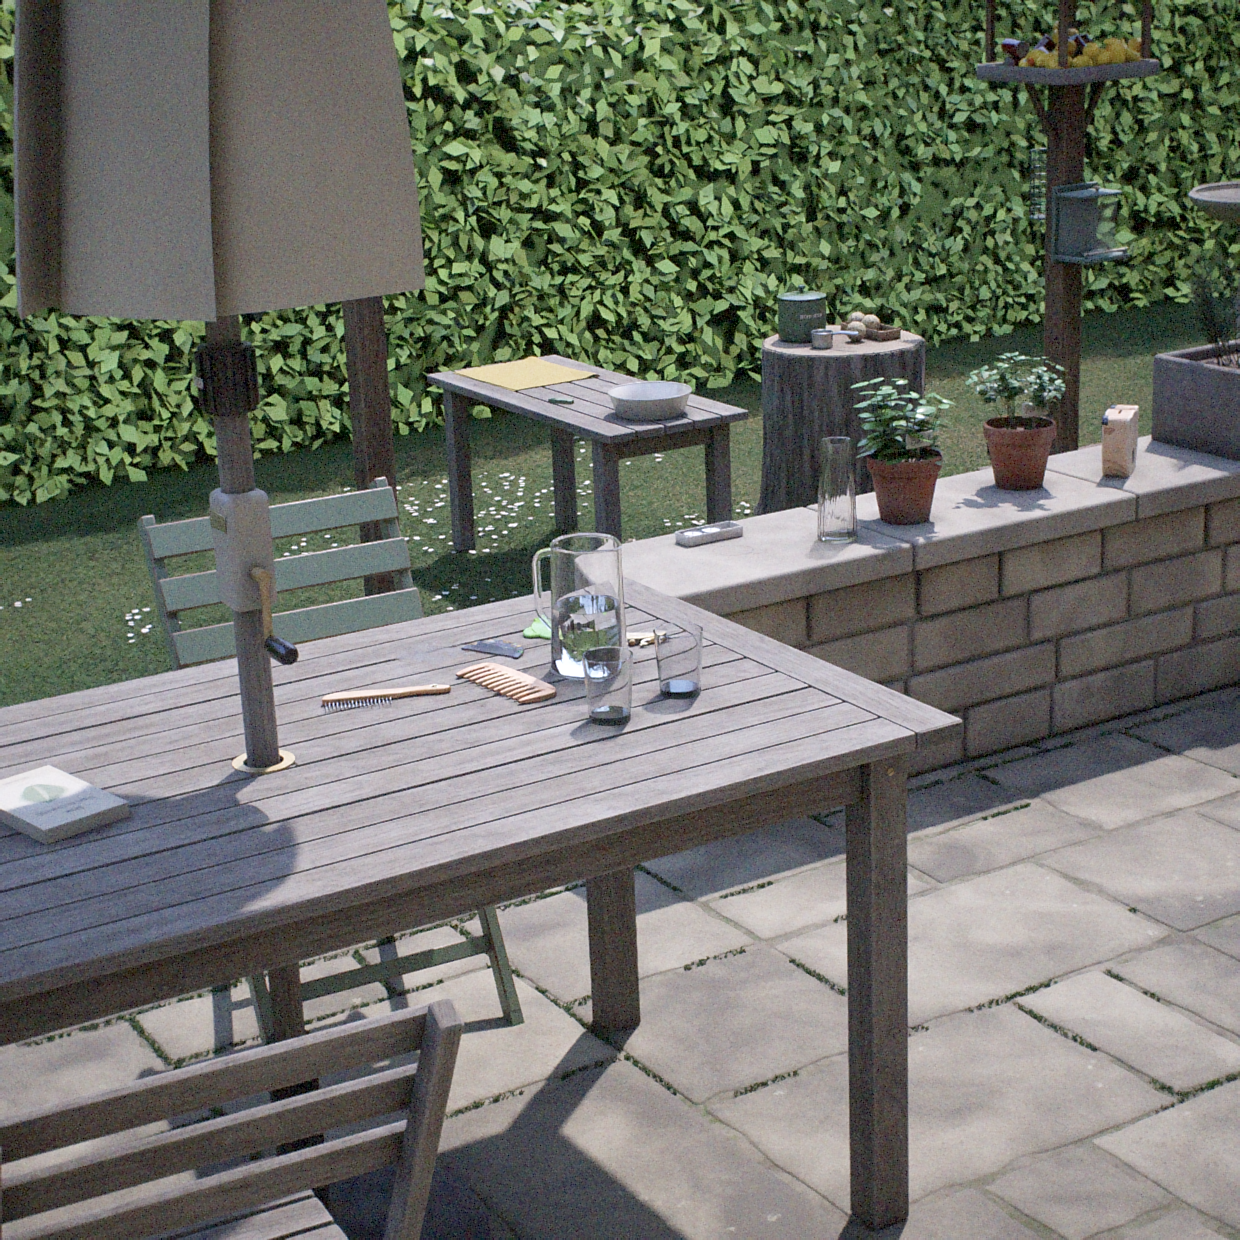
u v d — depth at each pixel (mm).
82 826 2736
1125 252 6849
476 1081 3627
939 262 9034
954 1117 3463
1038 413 4882
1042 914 4123
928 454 4684
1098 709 5008
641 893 4282
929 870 4328
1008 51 6799
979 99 9007
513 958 4043
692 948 4052
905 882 3050
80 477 7447
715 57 8360
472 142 7827
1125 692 5039
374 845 2664
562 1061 3677
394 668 3277
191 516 7055
